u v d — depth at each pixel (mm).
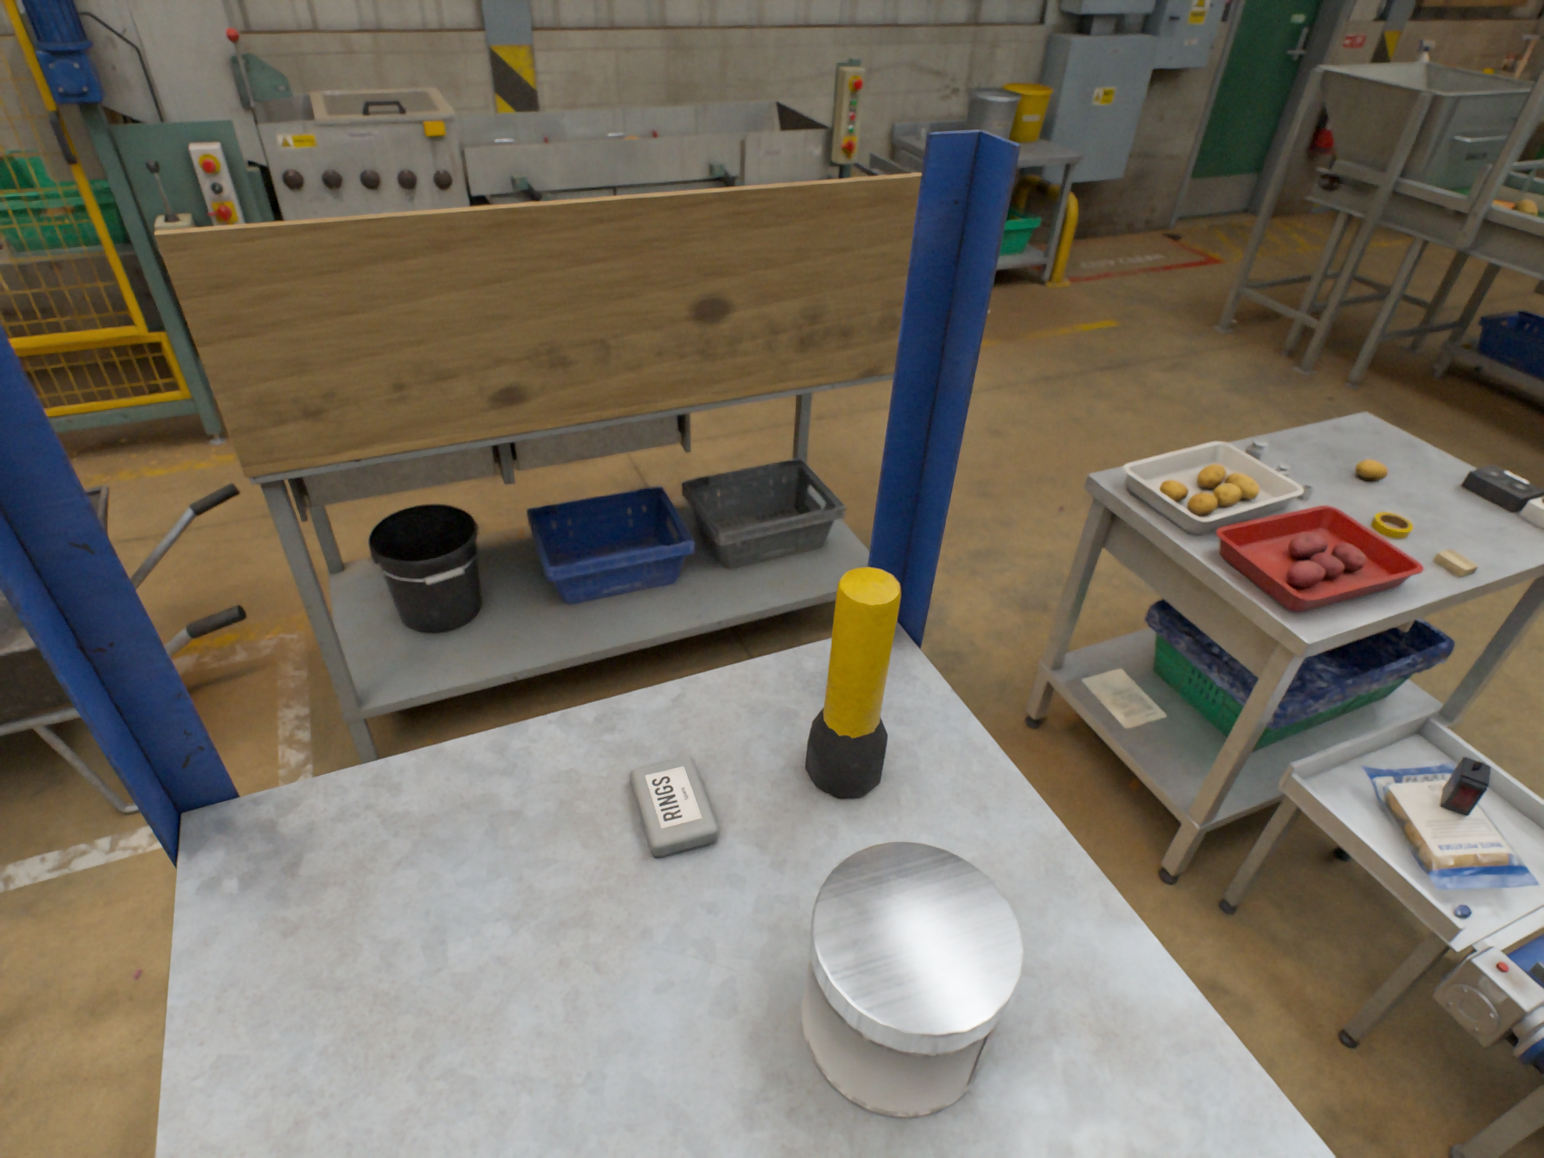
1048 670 2319
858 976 378
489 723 2386
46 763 2223
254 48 3612
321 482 1824
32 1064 1681
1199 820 1946
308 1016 436
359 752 2186
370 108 3533
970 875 419
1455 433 3935
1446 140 3727
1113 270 5420
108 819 2105
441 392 1725
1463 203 3640
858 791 547
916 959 385
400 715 2394
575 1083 417
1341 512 1831
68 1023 1741
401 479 1889
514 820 529
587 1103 411
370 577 2496
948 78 4859
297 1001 441
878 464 3521
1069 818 2226
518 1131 400
